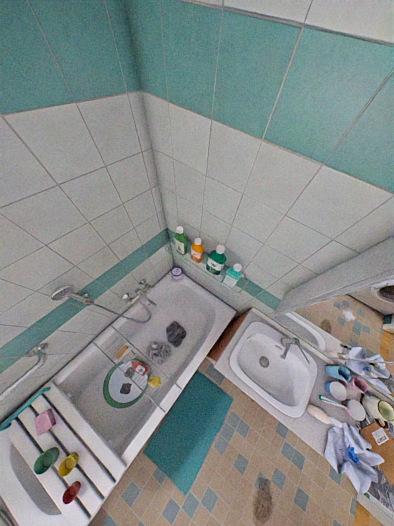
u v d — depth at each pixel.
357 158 0.300
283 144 0.350
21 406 0.895
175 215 0.822
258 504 1.183
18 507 0.744
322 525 1.164
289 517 1.167
